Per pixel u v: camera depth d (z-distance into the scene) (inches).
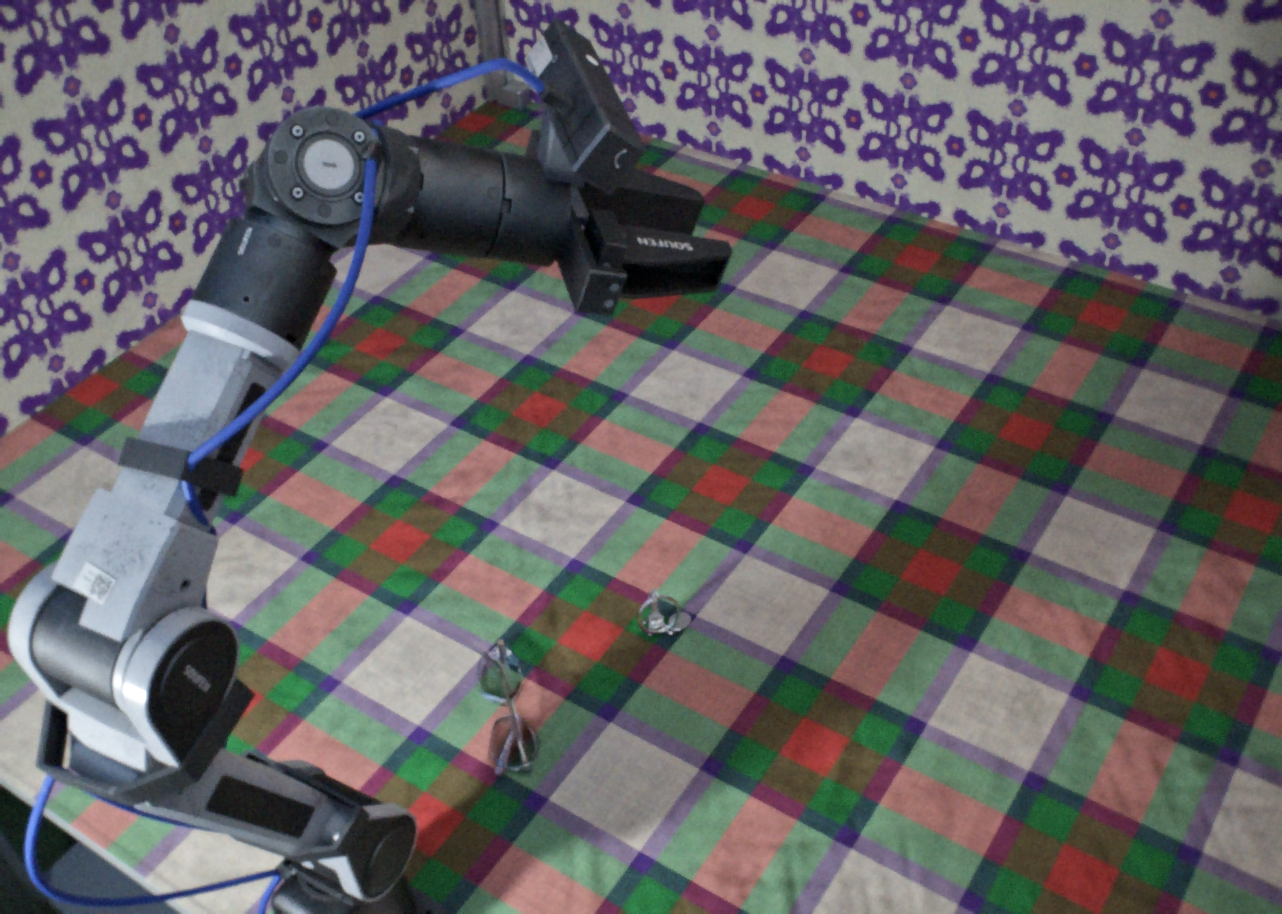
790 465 51.77
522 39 71.54
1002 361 55.74
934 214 63.48
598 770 42.08
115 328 58.20
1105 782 40.92
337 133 25.84
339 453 53.50
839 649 45.13
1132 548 47.82
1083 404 53.55
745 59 64.24
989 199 61.31
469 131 71.81
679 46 65.98
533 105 73.57
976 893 38.46
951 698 43.45
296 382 56.91
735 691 44.06
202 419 25.35
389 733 43.49
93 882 65.24
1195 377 54.43
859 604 46.52
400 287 61.62
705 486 51.15
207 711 26.15
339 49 63.52
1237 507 49.05
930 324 57.77
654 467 52.05
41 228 53.37
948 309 58.49
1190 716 42.52
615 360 56.99
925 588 46.91
